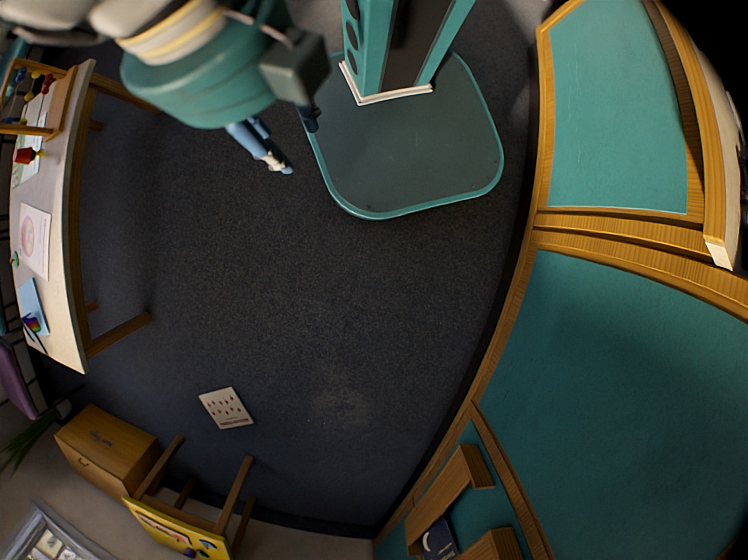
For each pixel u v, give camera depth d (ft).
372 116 1.478
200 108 0.332
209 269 2.886
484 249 2.491
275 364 3.246
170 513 2.636
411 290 2.751
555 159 1.473
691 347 0.384
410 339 2.953
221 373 3.393
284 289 2.889
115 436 3.769
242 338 3.163
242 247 2.760
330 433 3.576
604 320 1.057
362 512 4.320
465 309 2.755
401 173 1.615
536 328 1.782
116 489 3.208
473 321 2.793
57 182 1.280
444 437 3.018
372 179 1.655
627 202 0.795
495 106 1.860
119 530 3.005
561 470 1.119
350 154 1.603
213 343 3.236
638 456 0.577
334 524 4.486
